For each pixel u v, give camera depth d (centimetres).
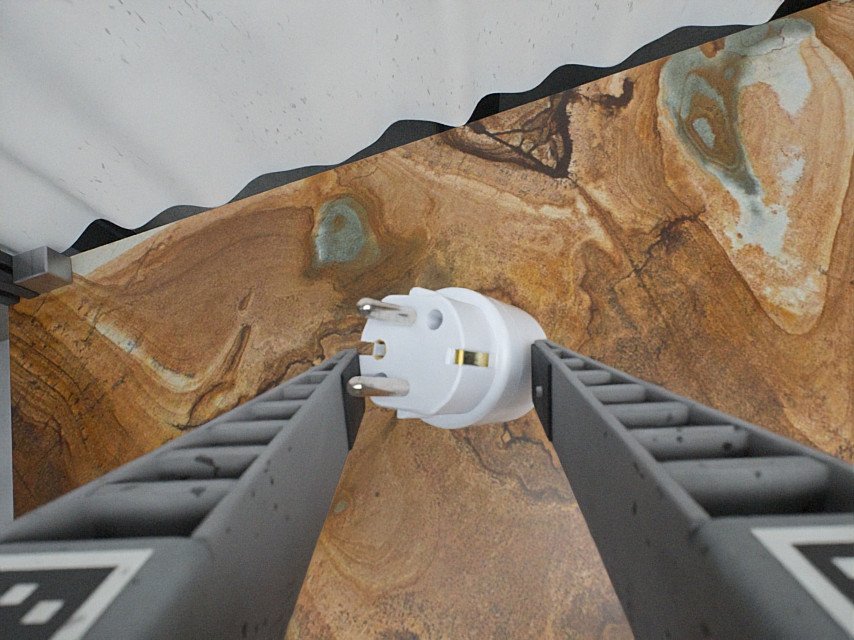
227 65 42.5
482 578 42.1
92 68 37.9
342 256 53.3
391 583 42.7
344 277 52.4
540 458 44.7
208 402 49.5
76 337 53.3
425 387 12.1
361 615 42.2
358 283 52.1
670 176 52.4
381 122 56.4
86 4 34.9
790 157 51.7
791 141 52.3
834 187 50.2
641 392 9.2
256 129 50.5
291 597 7.6
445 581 42.4
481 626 41.0
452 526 43.7
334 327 50.8
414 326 12.6
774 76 55.0
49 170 46.0
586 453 8.8
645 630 6.4
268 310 52.1
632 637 39.8
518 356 13.3
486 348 12.4
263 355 50.6
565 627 40.4
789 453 6.5
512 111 57.0
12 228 51.2
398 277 51.8
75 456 49.1
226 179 54.6
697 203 51.1
